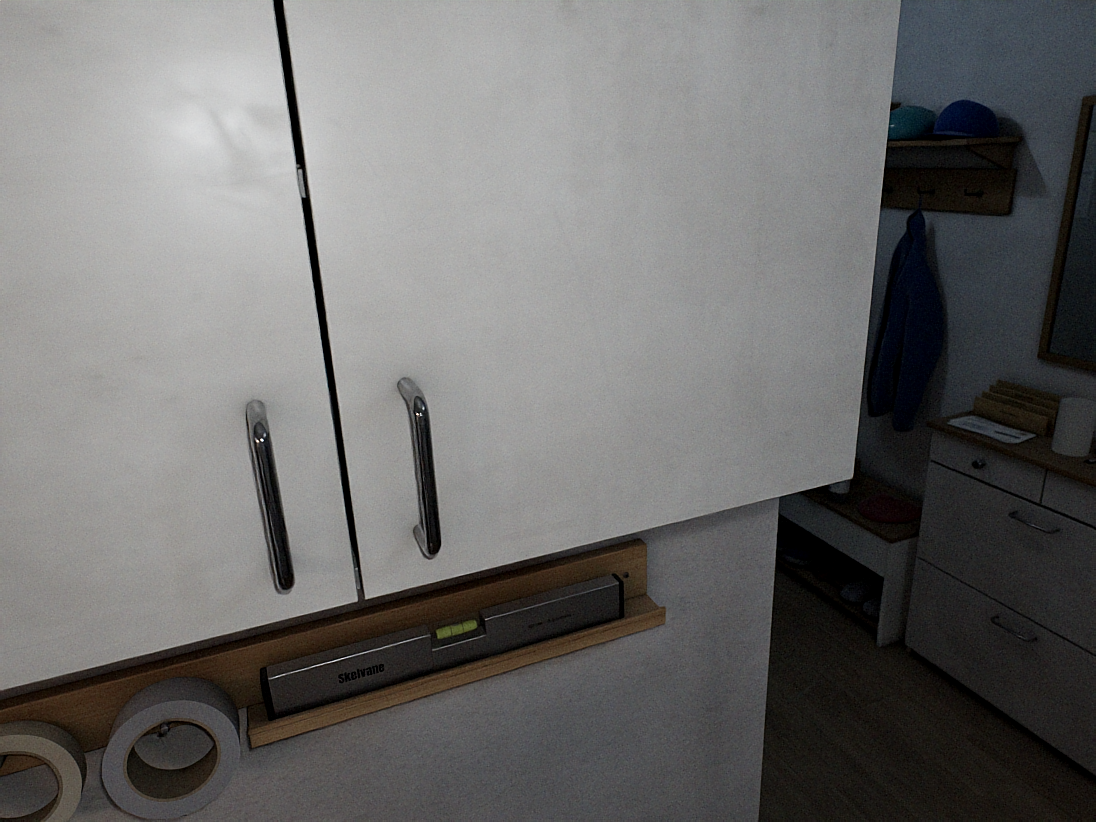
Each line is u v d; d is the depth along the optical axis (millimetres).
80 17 339
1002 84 2407
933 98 2642
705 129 473
